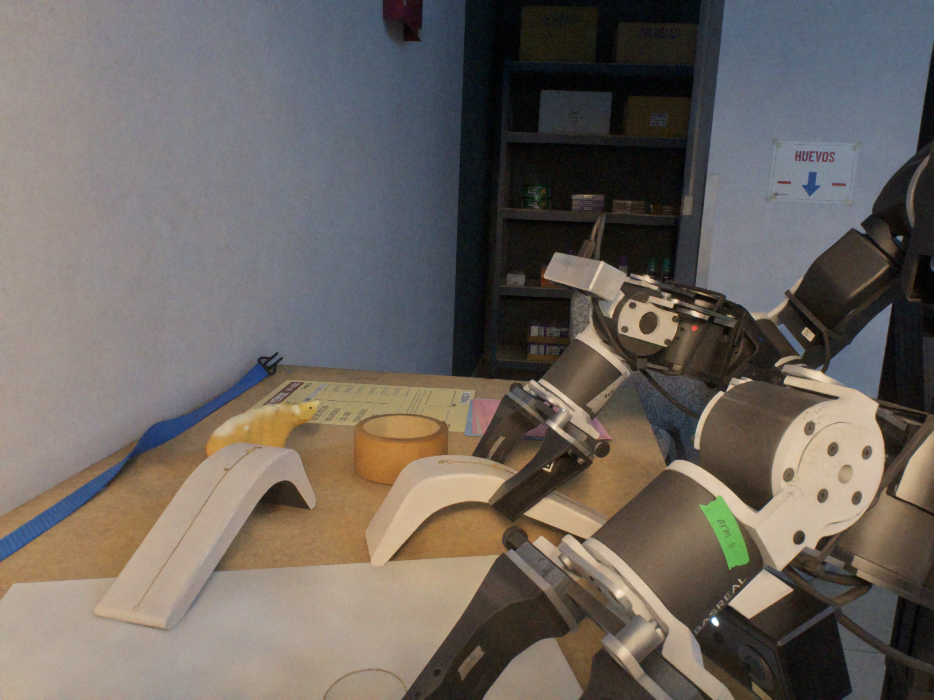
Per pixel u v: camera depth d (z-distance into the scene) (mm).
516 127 4979
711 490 295
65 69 706
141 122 838
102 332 790
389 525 584
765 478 298
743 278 2876
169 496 707
